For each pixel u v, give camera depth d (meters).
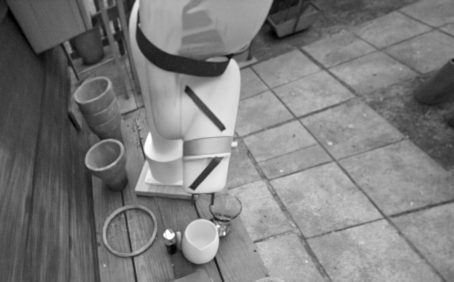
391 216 1.035
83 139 0.735
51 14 0.451
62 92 0.645
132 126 0.614
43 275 0.322
